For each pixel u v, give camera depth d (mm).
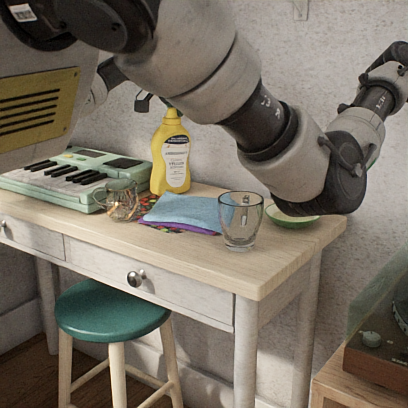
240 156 600
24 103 501
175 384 1399
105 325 1200
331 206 611
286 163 560
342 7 1006
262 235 1018
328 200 605
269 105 538
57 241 1179
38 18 443
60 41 507
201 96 482
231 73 477
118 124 1434
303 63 1083
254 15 1114
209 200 1143
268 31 1106
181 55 441
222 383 1473
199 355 1518
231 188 1280
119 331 1180
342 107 734
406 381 687
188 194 1228
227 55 475
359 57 1015
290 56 1095
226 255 940
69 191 1131
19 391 1649
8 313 1803
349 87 1043
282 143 555
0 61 457
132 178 1192
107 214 1077
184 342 1538
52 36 466
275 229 1043
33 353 1824
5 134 502
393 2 952
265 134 547
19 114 503
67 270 1767
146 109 1114
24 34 470
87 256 1132
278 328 1323
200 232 1023
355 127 678
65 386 1348
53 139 568
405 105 992
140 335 1198
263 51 1126
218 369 1490
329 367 781
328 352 1257
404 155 1020
